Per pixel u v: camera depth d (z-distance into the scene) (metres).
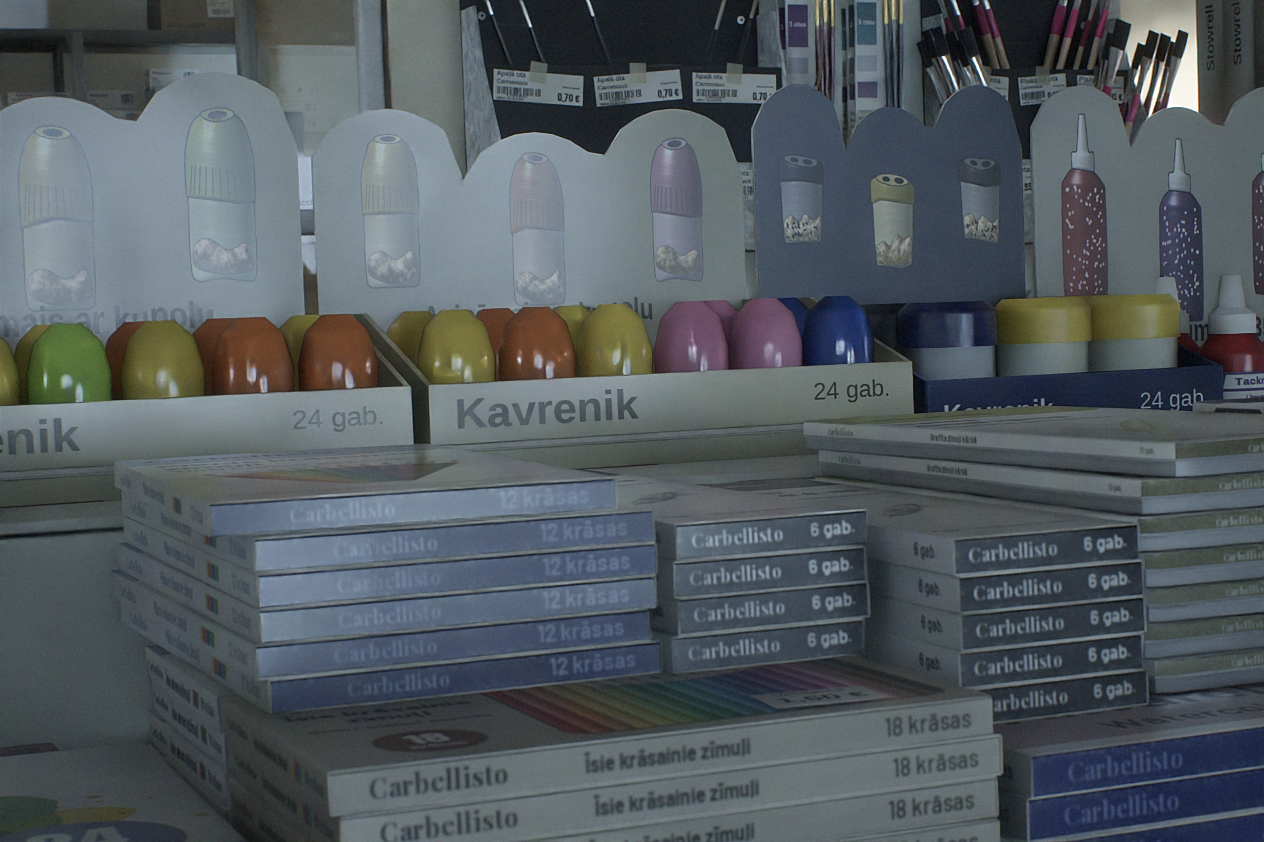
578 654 0.527
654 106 2.456
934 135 1.037
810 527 0.545
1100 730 0.518
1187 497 0.561
